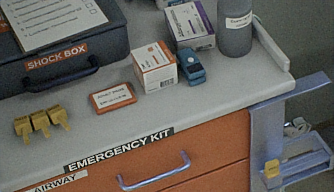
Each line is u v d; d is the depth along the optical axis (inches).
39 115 46.50
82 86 48.94
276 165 51.46
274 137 50.94
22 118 46.49
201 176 51.44
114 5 49.32
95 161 45.10
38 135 46.07
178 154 48.62
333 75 82.99
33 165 44.33
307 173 53.47
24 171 44.05
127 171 47.71
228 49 49.16
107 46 48.96
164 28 52.54
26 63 47.19
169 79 47.71
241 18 47.10
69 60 48.47
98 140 45.34
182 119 46.05
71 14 48.69
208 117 46.58
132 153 46.69
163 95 47.69
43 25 48.10
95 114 46.97
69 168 44.59
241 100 46.90
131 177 48.29
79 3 49.48
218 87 47.79
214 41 50.14
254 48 50.20
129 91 47.71
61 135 45.91
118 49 49.52
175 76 47.75
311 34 76.76
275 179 51.89
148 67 46.53
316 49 78.73
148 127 45.77
